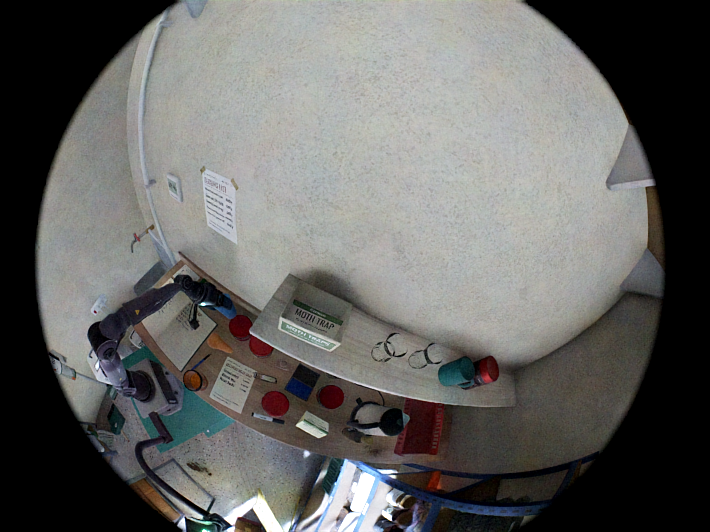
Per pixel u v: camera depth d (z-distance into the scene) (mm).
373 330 467
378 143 226
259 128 242
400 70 141
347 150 245
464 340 474
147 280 861
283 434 459
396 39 103
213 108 213
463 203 243
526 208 199
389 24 84
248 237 440
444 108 162
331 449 473
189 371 401
